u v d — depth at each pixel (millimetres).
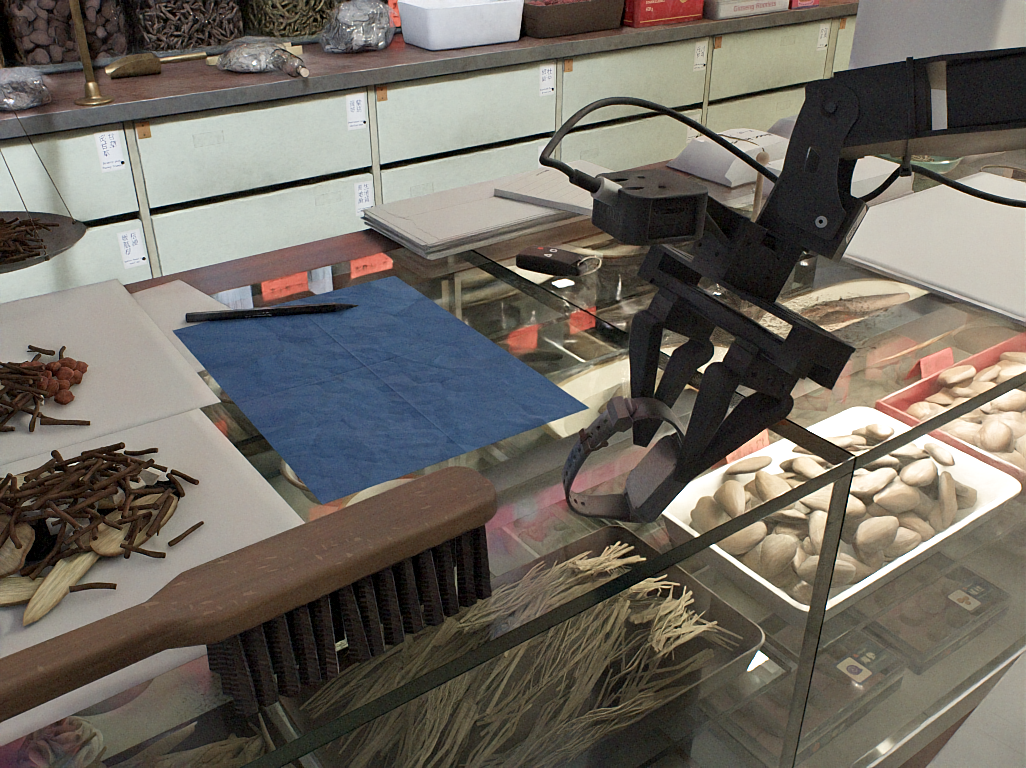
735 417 552
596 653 691
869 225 1033
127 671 491
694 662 750
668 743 951
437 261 1027
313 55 2108
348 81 1965
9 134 1647
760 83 2688
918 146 515
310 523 491
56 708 470
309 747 658
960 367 1109
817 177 511
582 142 2402
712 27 2481
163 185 1847
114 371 763
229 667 454
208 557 568
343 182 2064
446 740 654
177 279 922
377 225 1022
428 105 2111
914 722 958
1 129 1637
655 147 2553
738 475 953
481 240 995
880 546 842
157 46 2039
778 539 833
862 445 971
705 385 531
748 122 2722
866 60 1305
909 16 1237
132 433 685
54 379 727
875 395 1382
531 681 670
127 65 1894
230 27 2106
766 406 544
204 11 2061
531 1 2398
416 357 784
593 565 815
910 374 1162
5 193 1694
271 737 678
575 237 1127
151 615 433
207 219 1923
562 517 963
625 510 601
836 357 501
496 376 756
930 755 1007
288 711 683
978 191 562
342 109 1998
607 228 499
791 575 828
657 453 598
